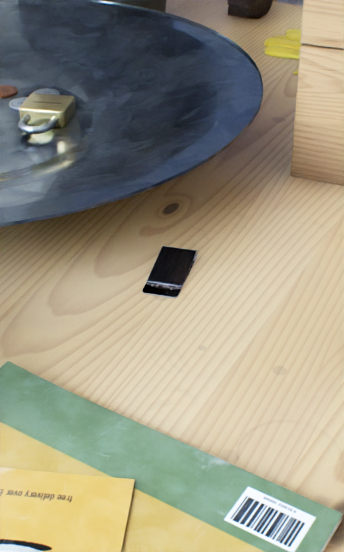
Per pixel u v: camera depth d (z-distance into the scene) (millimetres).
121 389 497
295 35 1008
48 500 420
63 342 534
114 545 398
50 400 482
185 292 579
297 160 709
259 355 523
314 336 538
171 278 589
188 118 671
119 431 461
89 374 509
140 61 798
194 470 438
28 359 520
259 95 686
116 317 555
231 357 521
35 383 493
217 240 634
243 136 785
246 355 523
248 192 696
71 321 552
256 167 733
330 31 644
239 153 756
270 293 577
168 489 427
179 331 543
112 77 789
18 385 491
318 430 469
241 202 682
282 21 1066
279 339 536
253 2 1037
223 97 689
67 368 513
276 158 747
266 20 1070
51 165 650
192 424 473
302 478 440
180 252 610
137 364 516
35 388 489
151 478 433
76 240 635
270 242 632
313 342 533
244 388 498
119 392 495
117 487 427
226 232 644
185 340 535
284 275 595
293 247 626
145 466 440
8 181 618
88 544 398
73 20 872
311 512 415
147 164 589
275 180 713
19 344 533
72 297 574
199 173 724
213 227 650
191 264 606
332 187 702
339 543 406
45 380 495
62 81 804
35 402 480
